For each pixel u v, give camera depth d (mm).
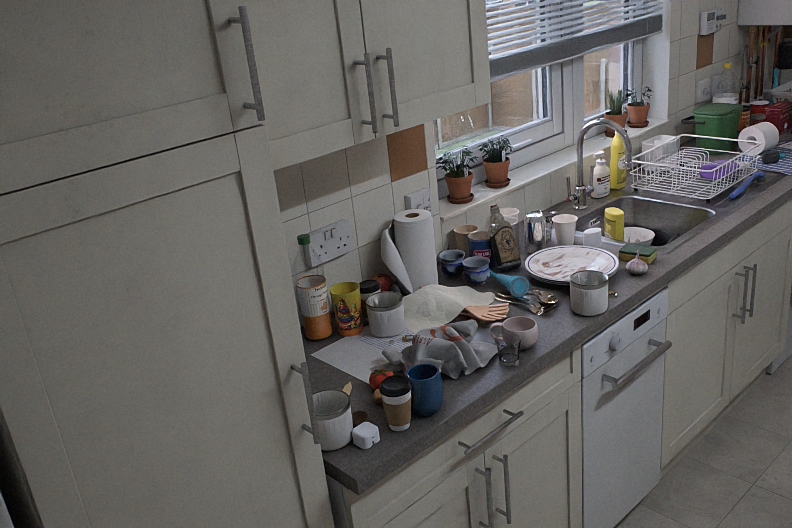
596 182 2775
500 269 2255
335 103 1605
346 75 1599
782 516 2482
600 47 2815
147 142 1091
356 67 1612
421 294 2081
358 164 2098
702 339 2548
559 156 2862
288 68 1506
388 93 1690
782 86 3555
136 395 1176
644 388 2303
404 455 1538
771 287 2889
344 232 2080
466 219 2465
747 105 3425
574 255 2288
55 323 1065
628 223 2814
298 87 1532
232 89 1166
